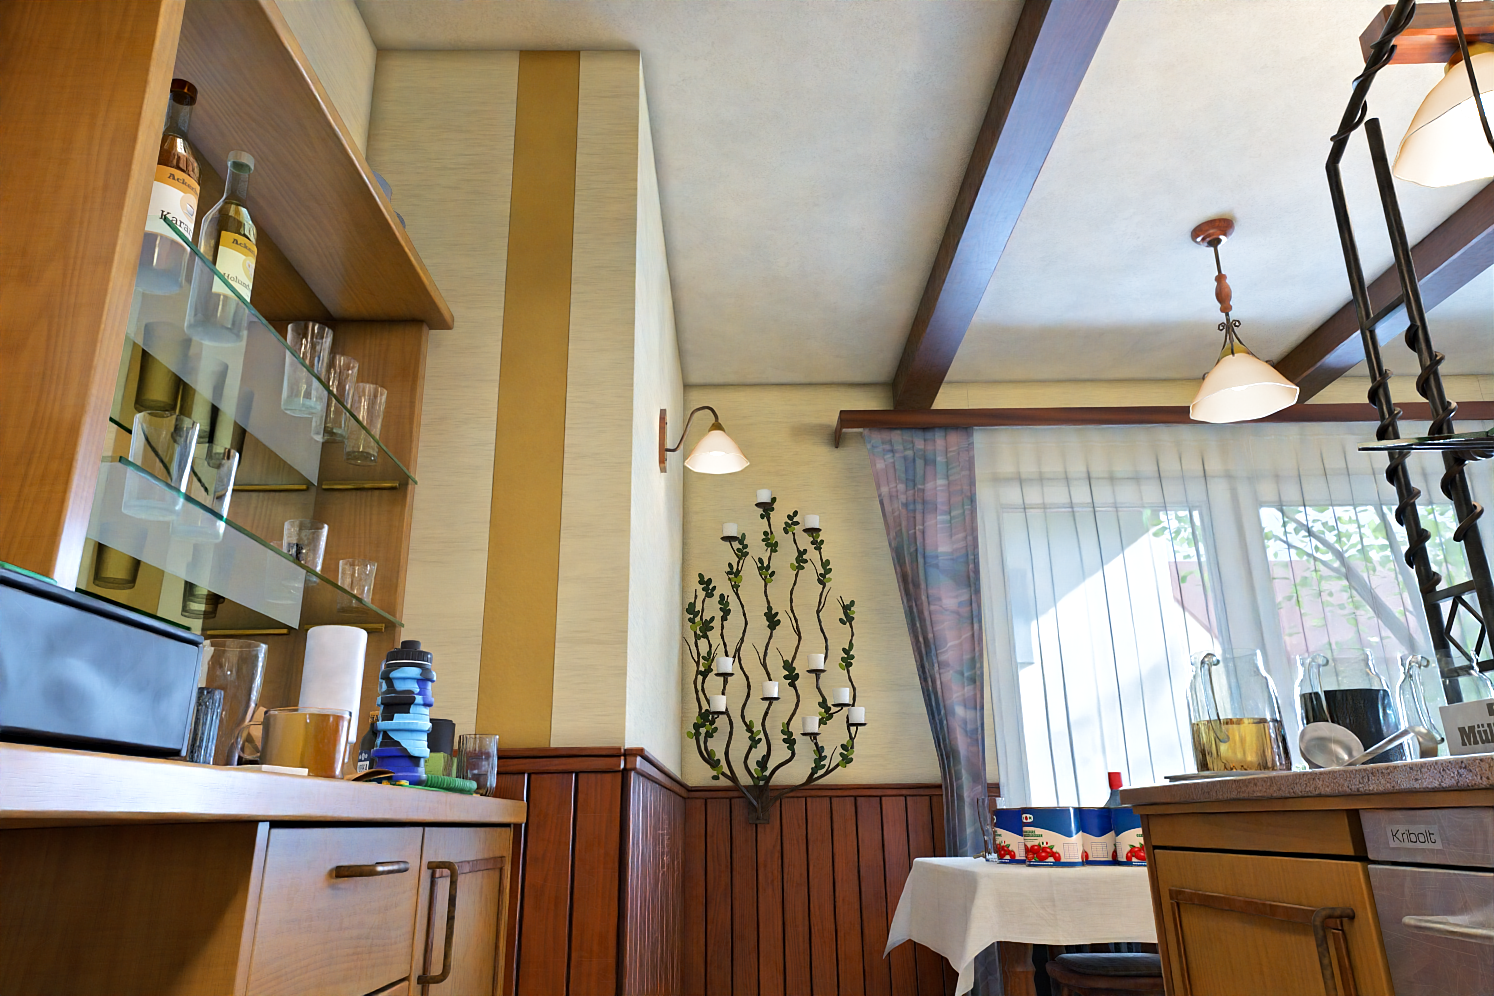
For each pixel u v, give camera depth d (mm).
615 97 2486
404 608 2089
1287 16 2475
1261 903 1215
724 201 3137
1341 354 3926
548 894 1904
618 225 2375
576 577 2111
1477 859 875
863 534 4225
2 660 613
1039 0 2287
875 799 3879
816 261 3475
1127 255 3476
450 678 2045
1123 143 2908
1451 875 906
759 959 3706
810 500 4270
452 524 2145
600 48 2524
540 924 1888
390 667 1380
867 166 2983
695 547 4203
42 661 646
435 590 2101
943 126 2820
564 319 2298
